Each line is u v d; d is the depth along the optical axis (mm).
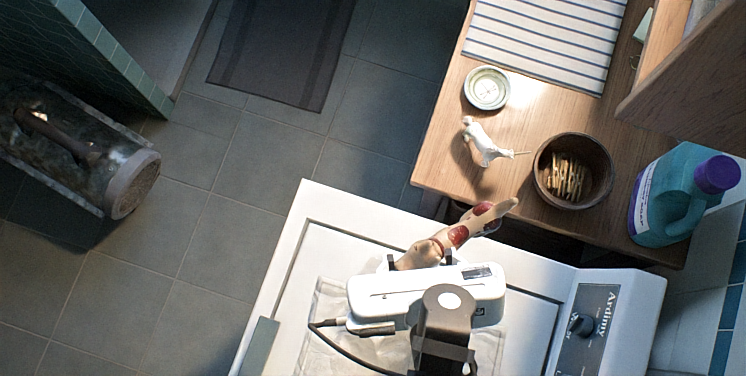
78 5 1584
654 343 1312
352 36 2350
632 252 1295
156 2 2367
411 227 1266
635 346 1060
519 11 1403
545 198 1260
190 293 2152
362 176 2236
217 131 2274
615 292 1108
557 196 1308
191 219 2206
